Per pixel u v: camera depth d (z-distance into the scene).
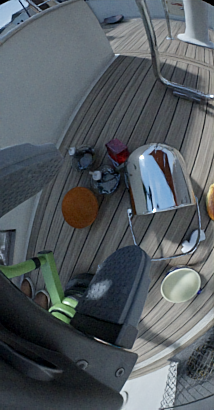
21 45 0.098
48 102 0.328
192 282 0.280
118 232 0.382
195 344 0.189
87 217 0.401
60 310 0.256
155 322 0.336
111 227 0.389
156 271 0.343
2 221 0.392
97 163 0.402
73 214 0.409
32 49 0.134
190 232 0.311
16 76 0.175
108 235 0.393
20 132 0.311
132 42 0.320
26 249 0.543
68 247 0.445
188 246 0.301
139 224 0.361
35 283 0.527
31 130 0.342
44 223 0.483
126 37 0.326
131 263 0.069
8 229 0.430
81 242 0.425
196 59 0.224
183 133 0.306
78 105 0.437
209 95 0.219
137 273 0.059
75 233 0.433
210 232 0.289
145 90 0.335
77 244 0.431
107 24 0.359
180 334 0.297
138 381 0.232
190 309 0.296
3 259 1.270
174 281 0.314
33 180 0.058
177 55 0.255
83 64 0.309
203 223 0.297
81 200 0.411
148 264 0.067
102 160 0.397
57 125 0.423
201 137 0.287
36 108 0.307
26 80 0.210
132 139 0.361
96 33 0.198
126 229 0.375
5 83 0.166
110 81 0.379
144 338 0.346
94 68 0.362
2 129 0.253
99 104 0.397
